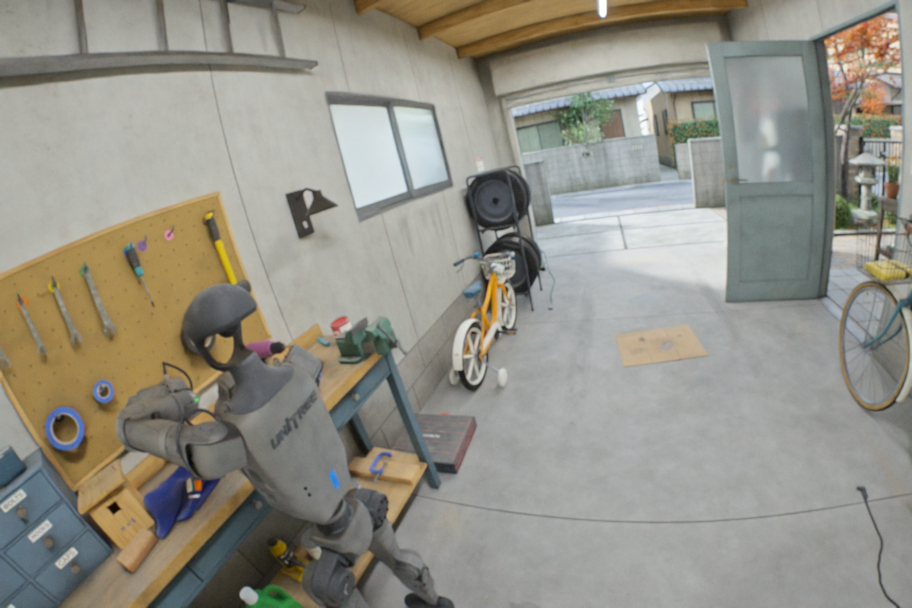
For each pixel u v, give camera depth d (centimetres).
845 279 213.1
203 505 66.0
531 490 151.4
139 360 80.0
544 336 282.3
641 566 101.6
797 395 140.0
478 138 369.1
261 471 50.2
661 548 105.1
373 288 195.8
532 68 348.6
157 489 66.6
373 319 194.2
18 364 45.1
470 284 320.4
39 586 30.9
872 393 112.4
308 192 152.8
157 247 86.7
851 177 382.9
